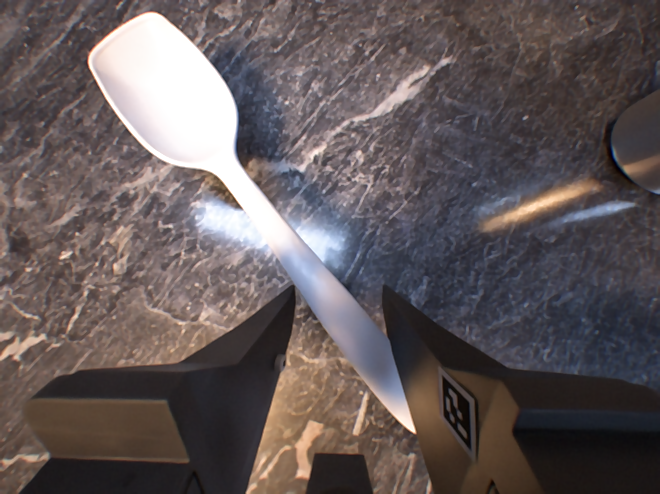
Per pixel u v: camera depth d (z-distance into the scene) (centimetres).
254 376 8.0
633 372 15.4
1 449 15.5
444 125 18.0
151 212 17.5
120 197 17.7
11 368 16.2
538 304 16.1
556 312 16.0
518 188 17.2
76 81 19.2
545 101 18.1
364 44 19.1
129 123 13.4
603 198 17.0
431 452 7.7
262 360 8.5
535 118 17.9
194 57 13.9
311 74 18.8
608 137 17.6
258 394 8.4
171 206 17.6
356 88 18.6
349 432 15.2
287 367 15.8
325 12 19.6
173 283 16.8
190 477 5.1
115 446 5.0
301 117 18.3
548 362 15.5
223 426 6.4
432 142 17.8
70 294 16.8
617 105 18.0
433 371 7.3
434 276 16.5
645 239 16.5
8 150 18.5
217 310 16.4
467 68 18.6
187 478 5.0
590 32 18.9
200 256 17.0
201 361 7.1
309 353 15.9
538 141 17.7
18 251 17.3
